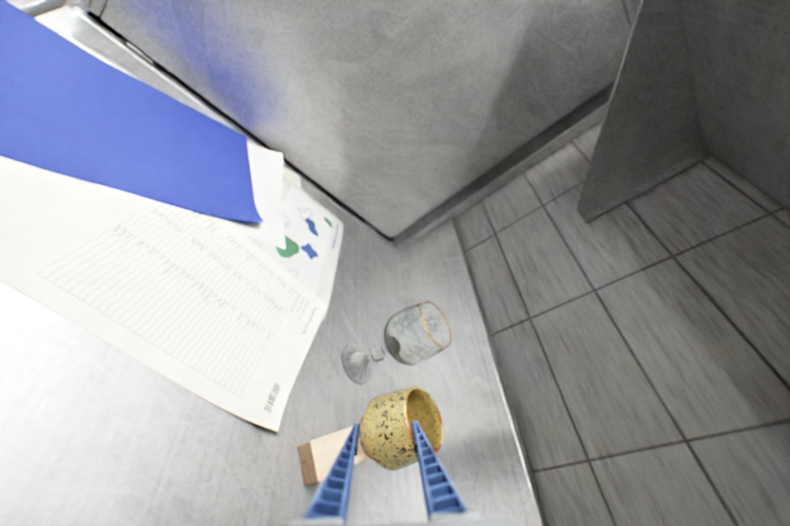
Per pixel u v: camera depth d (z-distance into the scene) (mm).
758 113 320
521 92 562
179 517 264
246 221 474
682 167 465
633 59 363
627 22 496
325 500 186
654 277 431
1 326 242
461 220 741
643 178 485
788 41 247
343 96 548
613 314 443
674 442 347
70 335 268
